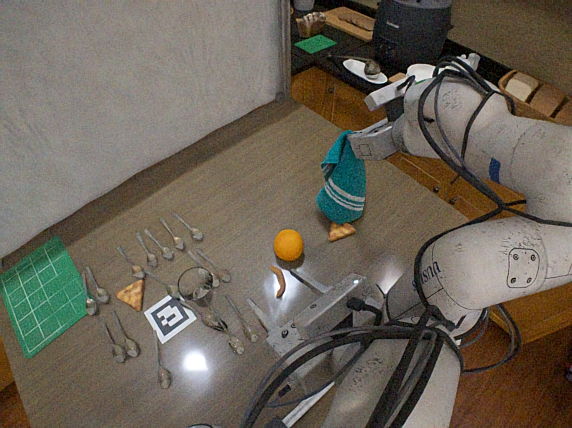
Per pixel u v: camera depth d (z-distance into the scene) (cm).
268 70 109.0
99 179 90.1
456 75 34.8
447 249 27.4
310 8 172.9
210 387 63.6
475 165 34.2
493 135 30.8
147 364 66.1
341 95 142.1
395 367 20.3
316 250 82.4
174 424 59.2
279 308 73.6
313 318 29.9
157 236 85.4
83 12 60.2
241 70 101.3
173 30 77.2
